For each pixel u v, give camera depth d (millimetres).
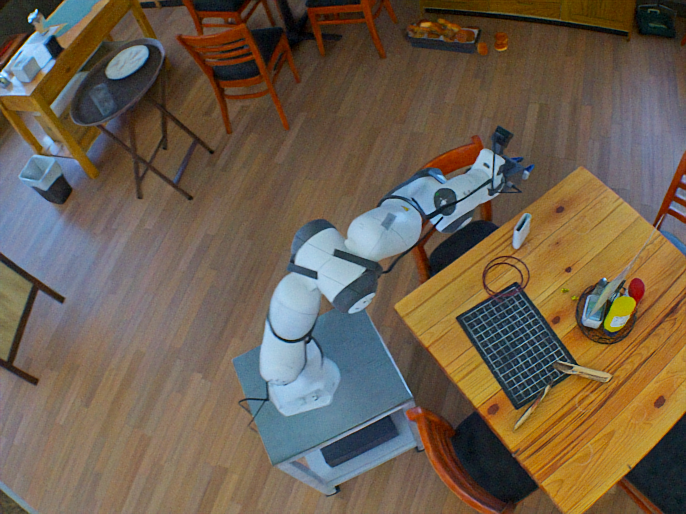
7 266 2739
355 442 2007
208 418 2509
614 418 1448
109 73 2822
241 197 3234
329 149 3300
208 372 2646
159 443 2477
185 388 2621
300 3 4288
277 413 1646
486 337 1682
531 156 2971
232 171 3369
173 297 2938
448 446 1630
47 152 3593
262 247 3001
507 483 1666
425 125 3253
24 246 3435
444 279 1829
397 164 3130
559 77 3266
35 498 2388
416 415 1504
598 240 1781
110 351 2825
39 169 3539
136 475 2399
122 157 3688
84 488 2393
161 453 2446
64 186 3528
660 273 1660
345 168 3191
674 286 1622
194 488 2321
